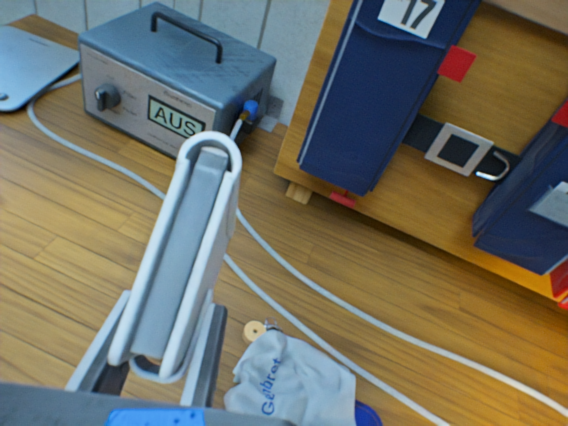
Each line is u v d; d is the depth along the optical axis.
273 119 0.868
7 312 0.487
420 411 0.537
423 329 0.622
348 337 0.581
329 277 0.640
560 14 0.415
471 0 0.383
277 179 0.756
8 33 0.805
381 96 0.469
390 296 0.646
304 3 0.712
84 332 0.495
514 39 0.453
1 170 0.615
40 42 0.812
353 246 0.695
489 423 0.550
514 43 0.455
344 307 0.611
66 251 0.557
